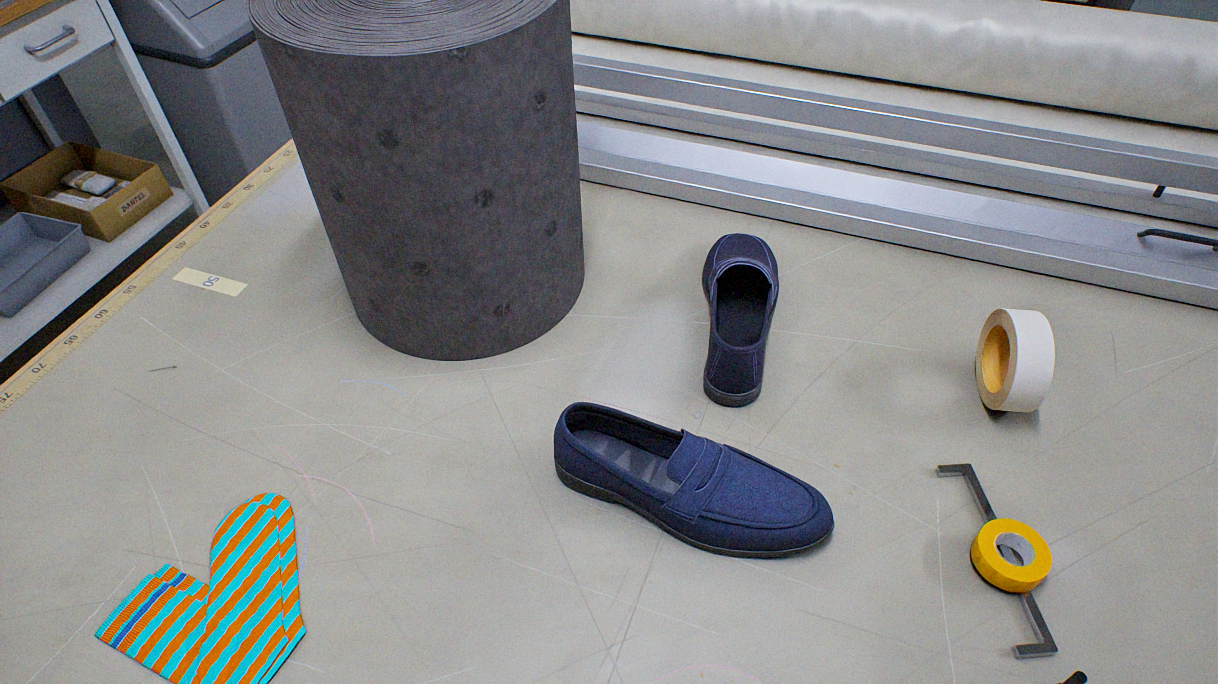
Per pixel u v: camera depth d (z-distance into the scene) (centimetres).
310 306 101.7
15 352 220.2
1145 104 124.7
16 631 72.0
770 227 111.7
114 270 244.3
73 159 239.4
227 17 214.1
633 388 91.2
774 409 88.7
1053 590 73.2
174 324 99.7
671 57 148.4
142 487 82.7
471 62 68.3
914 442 85.2
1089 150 102.9
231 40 214.7
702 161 118.4
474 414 88.8
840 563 75.5
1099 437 85.3
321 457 85.0
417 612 72.7
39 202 218.7
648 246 109.1
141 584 74.5
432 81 68.1
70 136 249.8
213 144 233.0
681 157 119.2
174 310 101.5
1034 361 80.1
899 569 74.9
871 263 105.9
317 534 78.5
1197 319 97.6
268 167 124.1
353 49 66.5
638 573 75.0
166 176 279.8
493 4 72.4
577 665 69.1
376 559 76.5
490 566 75.8
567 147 84.9
